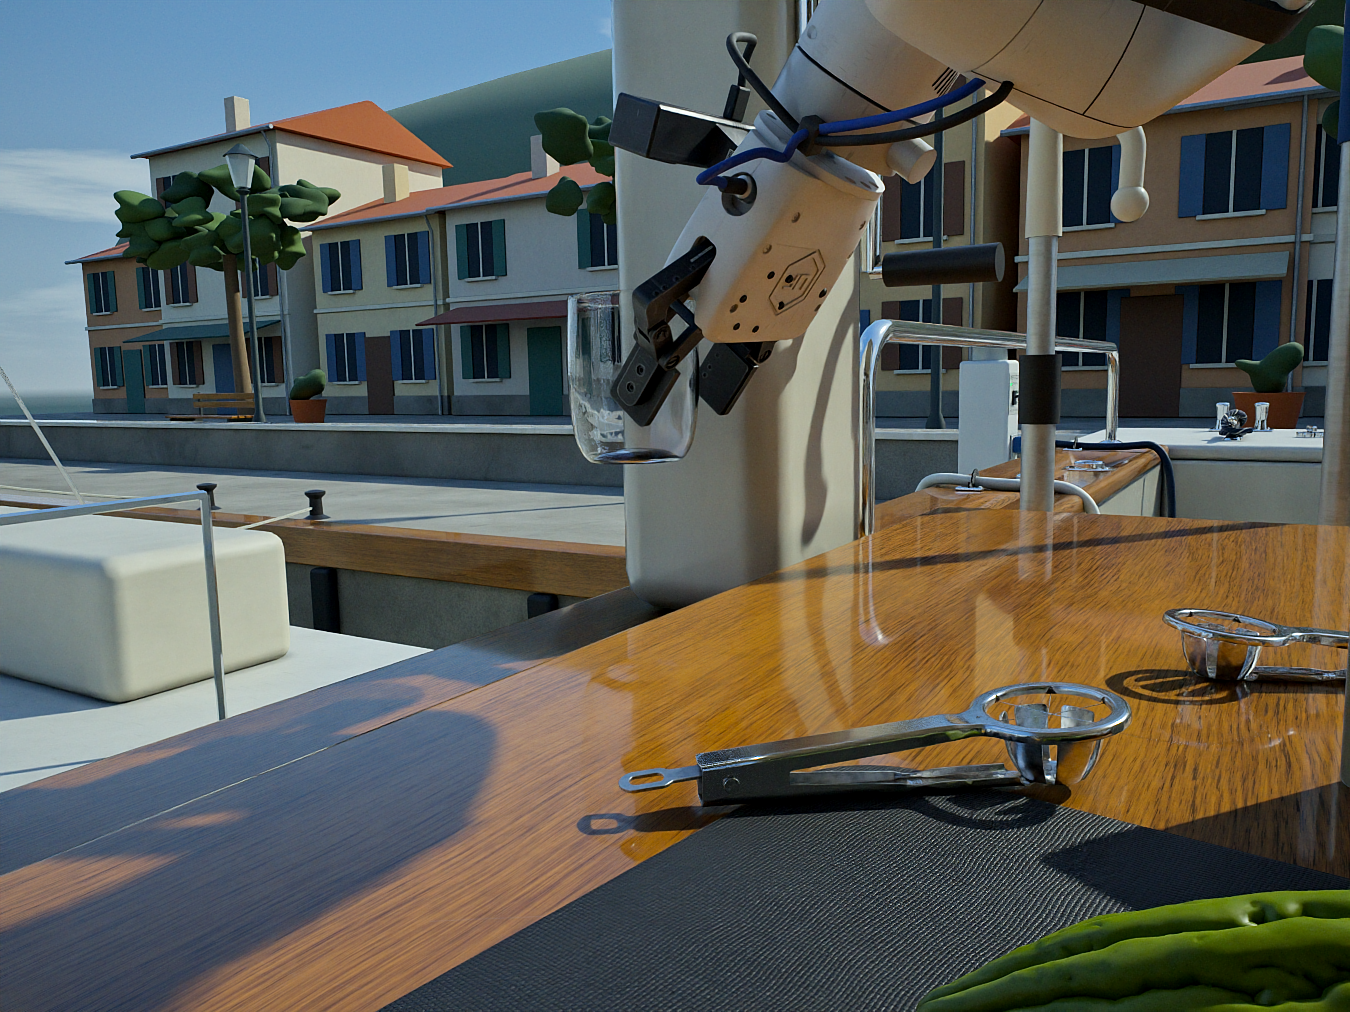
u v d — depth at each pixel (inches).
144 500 89.63
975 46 15.49
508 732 13.56
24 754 95.91
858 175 20.33
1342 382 30.31
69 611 111.39
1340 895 6.04
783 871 9.45
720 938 8.35
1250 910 6.14
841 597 21.28
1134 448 84.19
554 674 16.17
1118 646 17.13
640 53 27.91
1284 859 9.66
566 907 8.89
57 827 16.44
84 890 9.54
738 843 10.03
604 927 8.55
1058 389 34.79
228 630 120.07
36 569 114.18
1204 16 14.25
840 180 19.35
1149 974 5.94
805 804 10.91
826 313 29.66
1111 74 15.55
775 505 27.97
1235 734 12.95
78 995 7.89
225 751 19.69
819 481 29.83
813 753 10.84
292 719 21.49
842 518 31.47
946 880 9.22
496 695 15.16
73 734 101.16
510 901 9.17
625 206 28.86
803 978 7.77
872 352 39.53
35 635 115.89
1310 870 9.27
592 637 27.75
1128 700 14.35
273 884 9.58
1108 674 15.58
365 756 12.80
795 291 21.60
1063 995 6.15
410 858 10.04
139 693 111.46
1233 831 10.26
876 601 20.84
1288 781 11.46
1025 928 8.41
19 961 8.38
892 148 19.14
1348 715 11.21
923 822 10.42
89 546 116.69
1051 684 12.00
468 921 8.85
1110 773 11.79
